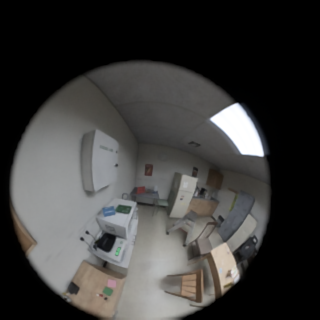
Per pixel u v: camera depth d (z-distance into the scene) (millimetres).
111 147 464
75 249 221
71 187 283
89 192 482
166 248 1048
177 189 1749
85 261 241
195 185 1478
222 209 1224
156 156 1984
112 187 915
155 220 1953
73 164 262
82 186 390
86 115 143
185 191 1619
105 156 429
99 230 630
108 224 550
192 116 266
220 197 1444
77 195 346
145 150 1960
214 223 634
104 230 636
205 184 1921
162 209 2536
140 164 2182
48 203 106
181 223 1132
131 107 353
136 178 2400
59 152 127
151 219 1990
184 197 1681
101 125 340
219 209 1400
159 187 2386
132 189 2209
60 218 180
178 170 2019
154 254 933
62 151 144
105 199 769
